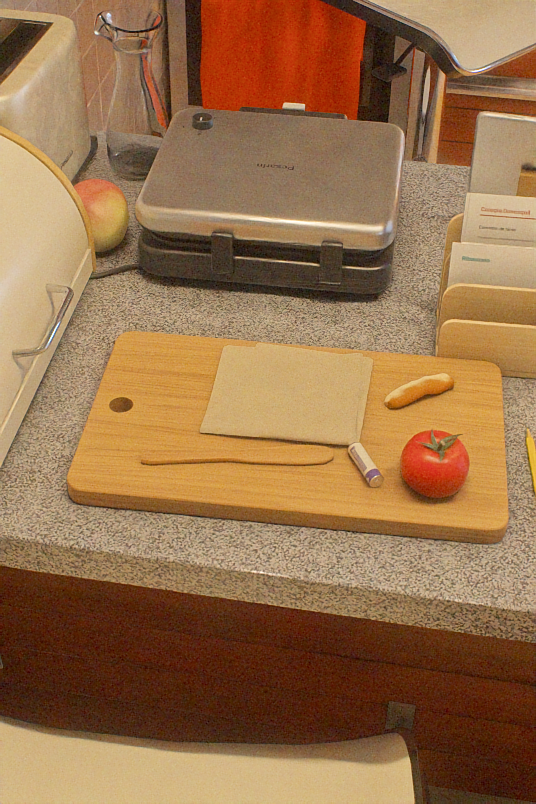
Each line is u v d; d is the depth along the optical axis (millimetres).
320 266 1281
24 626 1628
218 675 1624
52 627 1619
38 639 1642
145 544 1038
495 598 997
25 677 1707
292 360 1200
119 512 1067
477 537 1039
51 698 1731
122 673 1660
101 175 1527
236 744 1214
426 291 1338
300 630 1530
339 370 1188
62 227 1253
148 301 1316
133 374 1186
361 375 1186
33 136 1335
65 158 1440
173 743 1213
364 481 1074
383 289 1313
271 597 1032
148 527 1054
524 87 2776
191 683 1646
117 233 1360
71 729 1227
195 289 1335
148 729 1739
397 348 1257
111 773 1147
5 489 1088
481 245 1201
